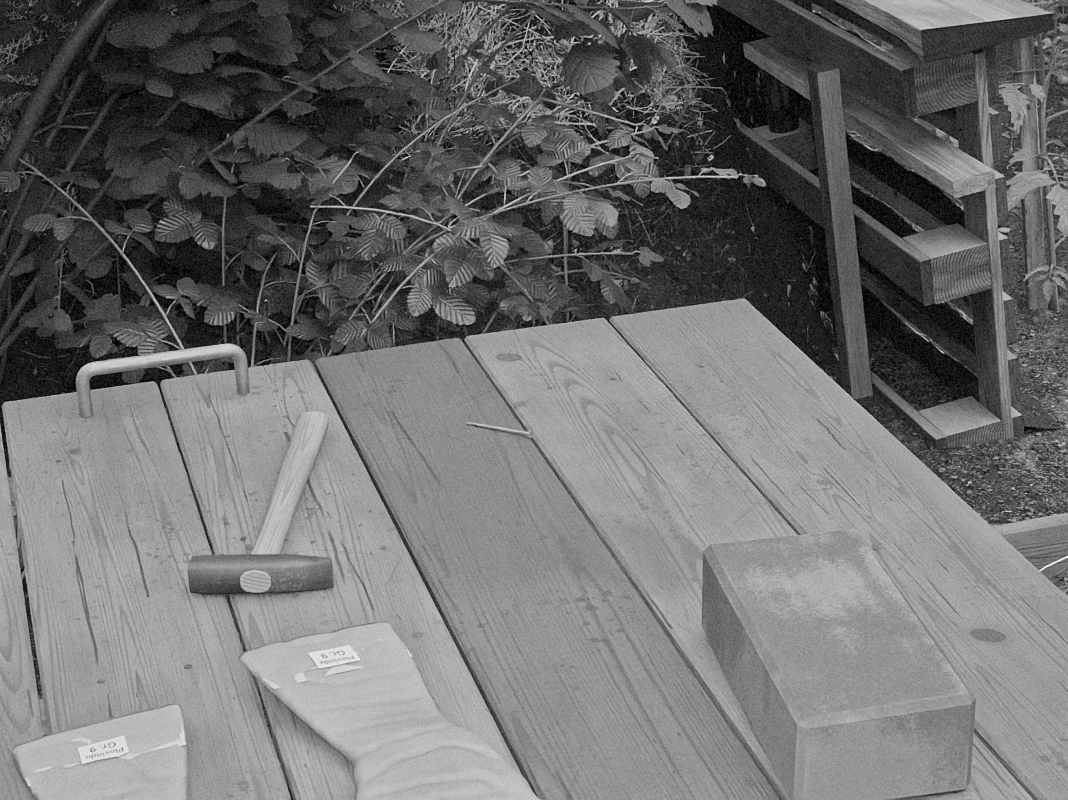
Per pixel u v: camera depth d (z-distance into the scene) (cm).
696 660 146.8
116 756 136.8
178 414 189.3
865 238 409.7
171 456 181.2
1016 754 134.6
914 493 169.2
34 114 373.2
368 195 397.8
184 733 138.6
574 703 142.4
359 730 137.4
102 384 413.3
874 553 146.0
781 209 459.6
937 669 130.7
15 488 176.8
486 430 183.4
